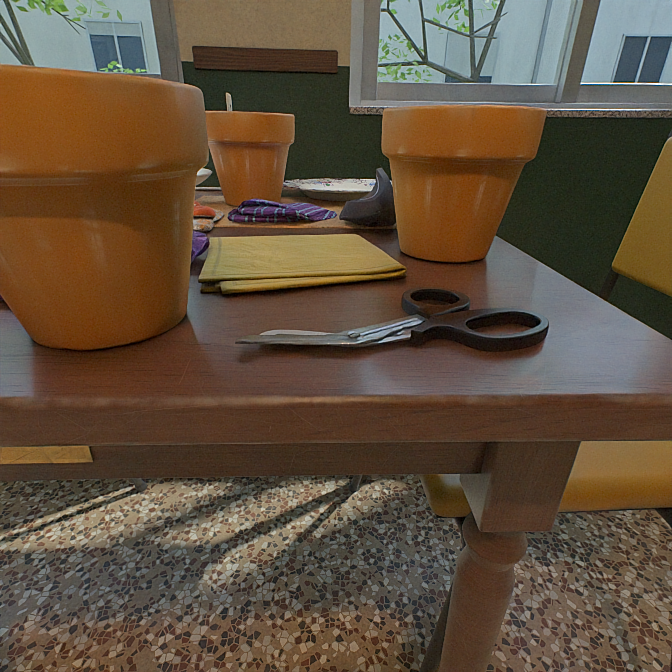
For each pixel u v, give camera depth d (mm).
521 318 274
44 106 163
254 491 1128
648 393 206
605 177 1165
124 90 176
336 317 283
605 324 280
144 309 234
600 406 203
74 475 294
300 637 808
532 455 279
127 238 208
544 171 1152
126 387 203
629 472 558
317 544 987
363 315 287
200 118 221
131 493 1116
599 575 934
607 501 542
